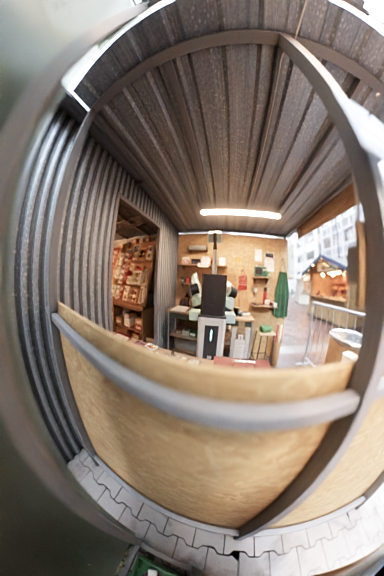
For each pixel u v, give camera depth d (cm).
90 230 75.8
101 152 68.2
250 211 146.4
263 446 15.1
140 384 19.8
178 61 23.1
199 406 16.5
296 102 24.3
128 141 68.9
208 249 238.7
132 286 240.7
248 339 157.4
